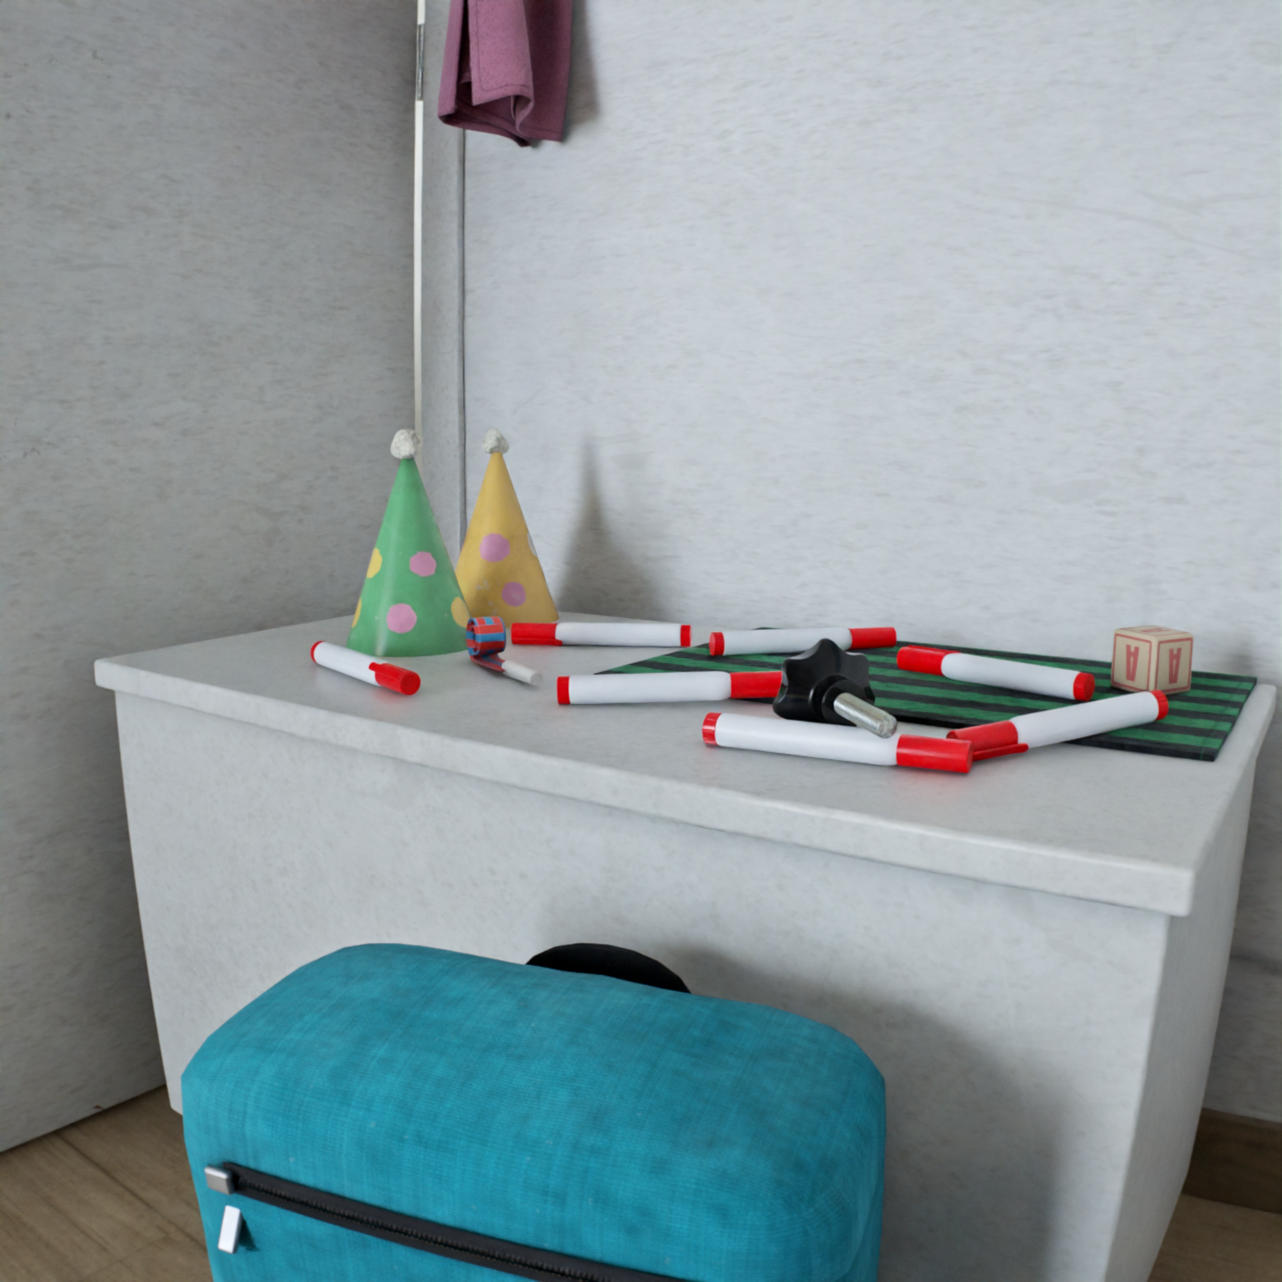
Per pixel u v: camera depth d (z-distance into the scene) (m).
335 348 1.156
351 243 1.156
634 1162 0.375
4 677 0.900
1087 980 0.471
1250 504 0.801
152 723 0.853
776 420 1.019
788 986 0.558
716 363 1.045
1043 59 0.834
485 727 0.672
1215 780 0.545
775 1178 0.366
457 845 0.675
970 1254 0.517
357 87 1.132
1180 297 0.808
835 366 0.980
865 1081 0.440
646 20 1.032
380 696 0.751
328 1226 0.408
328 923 0.759
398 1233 0.394
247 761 0.785
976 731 0.591
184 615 1.044
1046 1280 0.495
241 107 1.023
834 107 0.942
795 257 0.985
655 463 1.097
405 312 1.227
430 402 1.235
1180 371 0.817
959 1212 0.519
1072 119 0.831
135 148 0.940
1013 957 0.490
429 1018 0.448
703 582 1.084
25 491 0.901
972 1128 0.510
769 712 0.707
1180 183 0.793
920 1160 0.528
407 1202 0.394
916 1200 0.532
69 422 0.927
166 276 0.987
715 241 1.027
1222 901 0.668
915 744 0.575
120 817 1.002
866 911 0.529
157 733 0.851
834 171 0.952
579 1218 0.371
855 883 0.530
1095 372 0.855
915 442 0.949
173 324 1.000
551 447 1.164
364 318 1.182
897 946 0.522
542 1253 0.376
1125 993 0.462
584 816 0.617
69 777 0.957
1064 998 0.478
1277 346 0.772
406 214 1.211
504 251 1.165
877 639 0.879
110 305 0.945
